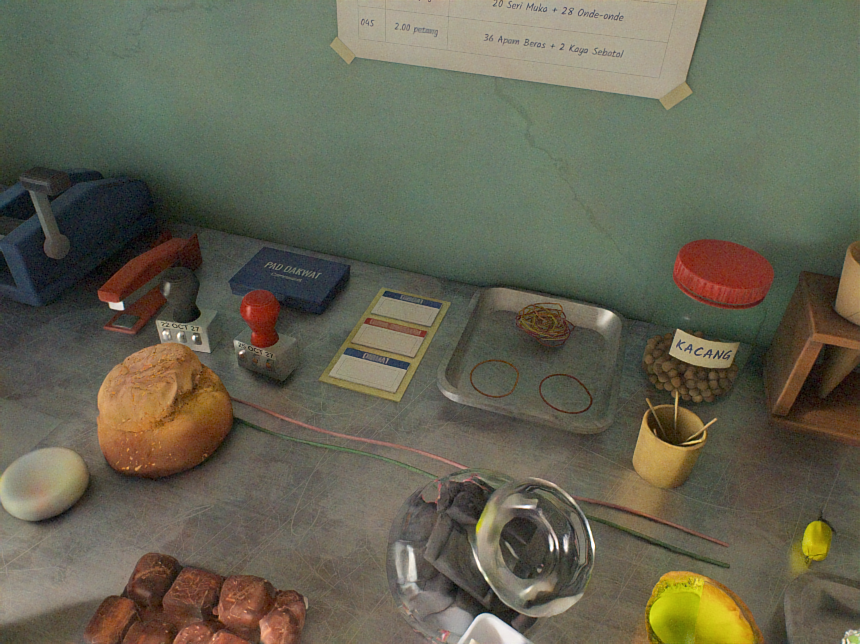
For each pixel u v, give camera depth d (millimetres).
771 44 493
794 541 465
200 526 459
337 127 648
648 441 484
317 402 557
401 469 504
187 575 403
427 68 586
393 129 630
